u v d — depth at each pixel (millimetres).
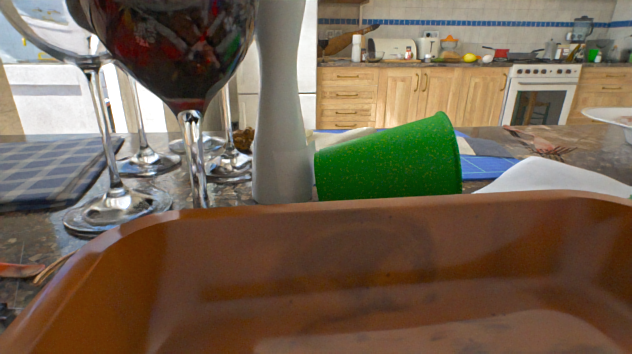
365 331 158
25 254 224
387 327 160
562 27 3277
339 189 261
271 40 242
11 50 2876
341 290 176
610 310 172
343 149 266
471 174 361
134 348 141
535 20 3227
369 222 170
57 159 385
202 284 165
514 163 395
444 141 239
